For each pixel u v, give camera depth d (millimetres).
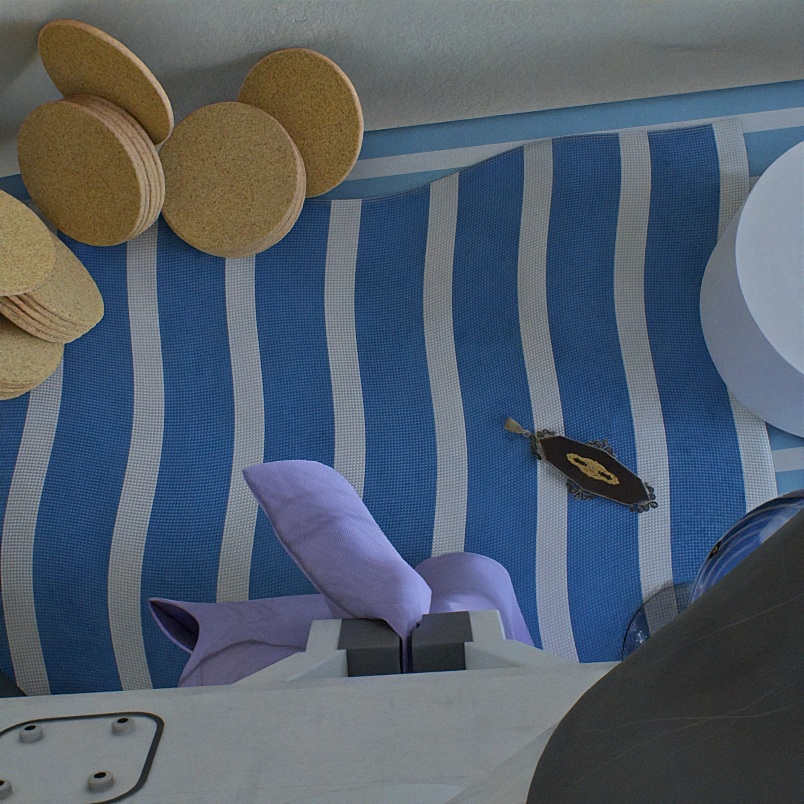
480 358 597
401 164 625
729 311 554
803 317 528
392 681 148
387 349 598
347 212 617
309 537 210
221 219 591
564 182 621
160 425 588
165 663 559
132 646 561
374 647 185
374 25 587
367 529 213
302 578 569
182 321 602
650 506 578
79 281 583
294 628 289
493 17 594
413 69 633
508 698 141
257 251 601
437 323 602
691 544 573
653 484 581
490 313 603
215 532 575
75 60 556
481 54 627
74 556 572
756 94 636
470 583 417
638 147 626
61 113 562
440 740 131
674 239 614
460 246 612
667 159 625
